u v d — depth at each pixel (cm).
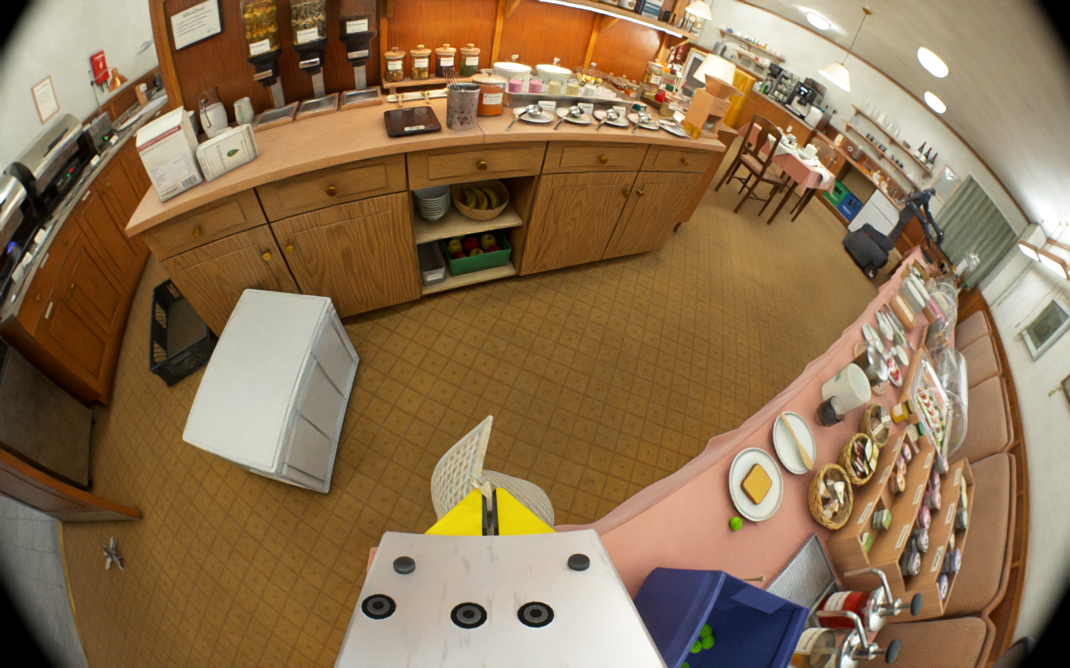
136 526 58.5
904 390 78.0
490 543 8.4
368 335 143.1
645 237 182.9
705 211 263.2
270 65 71.5
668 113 141.1
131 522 58.0
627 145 123.2
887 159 289.4
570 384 147.4
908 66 142.6
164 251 66.5
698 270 211.6
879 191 292.9
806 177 222.7
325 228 97.7
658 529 49.4
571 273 187.1
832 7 160.1
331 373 109.2
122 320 104.0
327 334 104.1
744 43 428.9
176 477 81.3
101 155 74.9
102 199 77.7
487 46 119.3
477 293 167.7
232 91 80.6
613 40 134.4
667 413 146.4
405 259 126.3
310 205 88.8
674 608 31.3
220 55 65.8
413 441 120.8
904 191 278.3
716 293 201.8
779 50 375.8
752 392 161.1
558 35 124.9
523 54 128.5
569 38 127.8
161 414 92.7
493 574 7.1
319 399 99.6
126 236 105.6
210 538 74.1
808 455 58.9
